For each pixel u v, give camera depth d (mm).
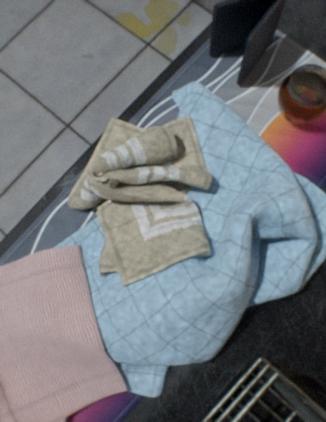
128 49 1420
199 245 425
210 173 460
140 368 437
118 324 417
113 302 426
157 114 507
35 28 1457
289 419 416
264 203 400
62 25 1454
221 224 454
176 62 521
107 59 1416
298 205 406
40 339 426
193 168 476
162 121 505
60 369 437
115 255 438
